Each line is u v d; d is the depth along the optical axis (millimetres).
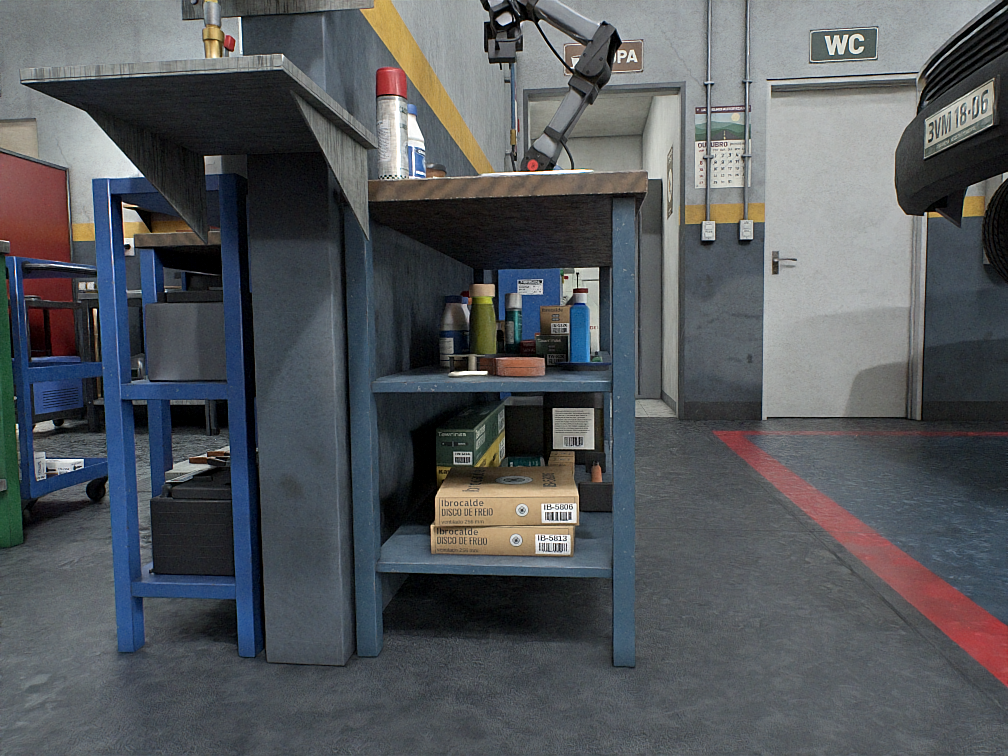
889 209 4292
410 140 1329
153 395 1275
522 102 4375
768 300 4408
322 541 1237
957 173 2203
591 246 1919
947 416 4240
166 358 1322
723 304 4334
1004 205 2747
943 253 4176
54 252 4606
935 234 4173
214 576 1329
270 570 1252
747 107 4204
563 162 7606
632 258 1183
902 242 4298
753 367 4343
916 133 2430
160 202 1339
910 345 4322
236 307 1243
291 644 1258
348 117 1030
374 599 1277
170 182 1109
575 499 1299
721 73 4236
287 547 1245
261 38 1183
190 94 890
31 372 2131
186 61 820
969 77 2114
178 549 1331
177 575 1337
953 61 2304
